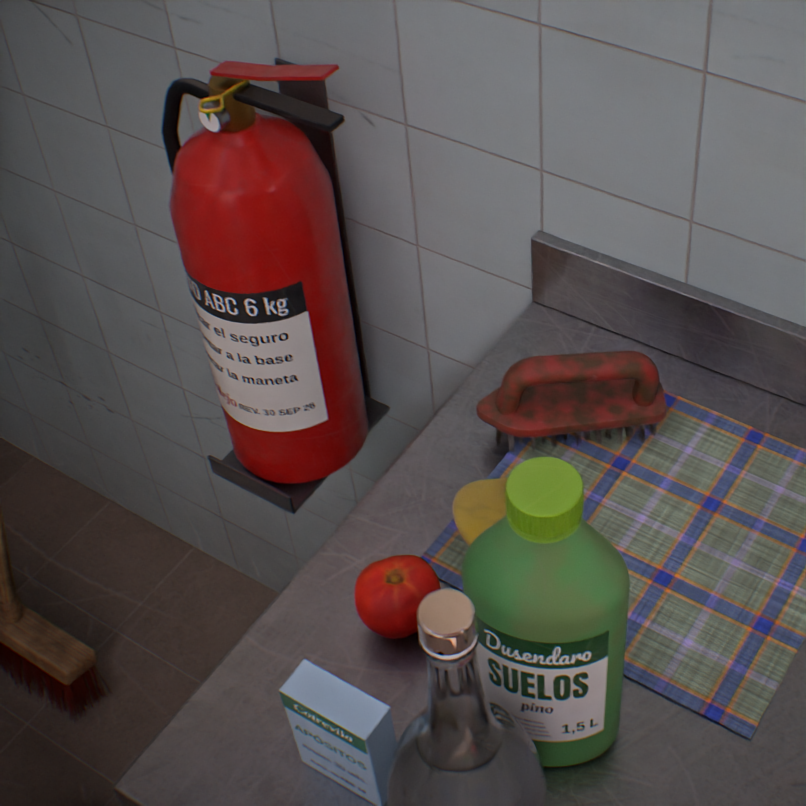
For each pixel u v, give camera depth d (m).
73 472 2.156
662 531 0.993
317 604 0.942
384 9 1.090
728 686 0.887
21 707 1.833
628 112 1.020
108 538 2.080
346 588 0.954
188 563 2.043
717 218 1.040
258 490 1.364
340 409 1.331
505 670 0.763
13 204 1.668
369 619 0.887
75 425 2.020
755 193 1.003
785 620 0.929
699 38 0.940
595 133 1.052
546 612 0.711
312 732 0.793
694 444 1.063
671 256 1.094
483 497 0.981
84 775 1.752
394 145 1.192
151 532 2.091
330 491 1.689
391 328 1.380
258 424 1.302
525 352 1.151
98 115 1.426
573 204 1.117
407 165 1.200
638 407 1.045
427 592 0.893
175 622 1.956
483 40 1.053
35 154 1.556
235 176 1.114
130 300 1.656
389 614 0.883
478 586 0.725
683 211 1.055
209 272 1.165
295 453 1.333
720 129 0.982
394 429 1.506
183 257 1.188
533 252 1.161
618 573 0.724
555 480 0.689
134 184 1.475
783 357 1.077
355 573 0.964
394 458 1.547
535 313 1.191
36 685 1.863
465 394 1.110
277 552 1.904
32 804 1.715
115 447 1.987
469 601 0.623
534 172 1.118
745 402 1.104
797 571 0.963
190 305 1.580
